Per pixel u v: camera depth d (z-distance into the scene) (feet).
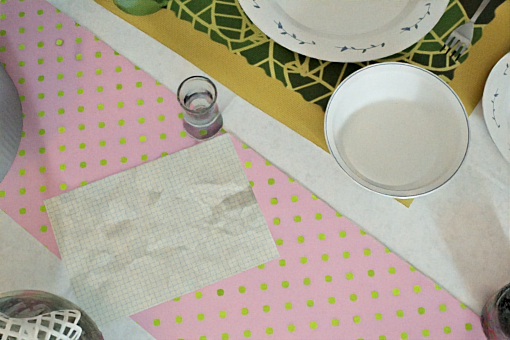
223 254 2.137
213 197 2.199
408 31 2.340
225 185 2.213
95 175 2.227
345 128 2.255
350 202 2.203
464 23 2.417
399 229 2.172
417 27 2.343
